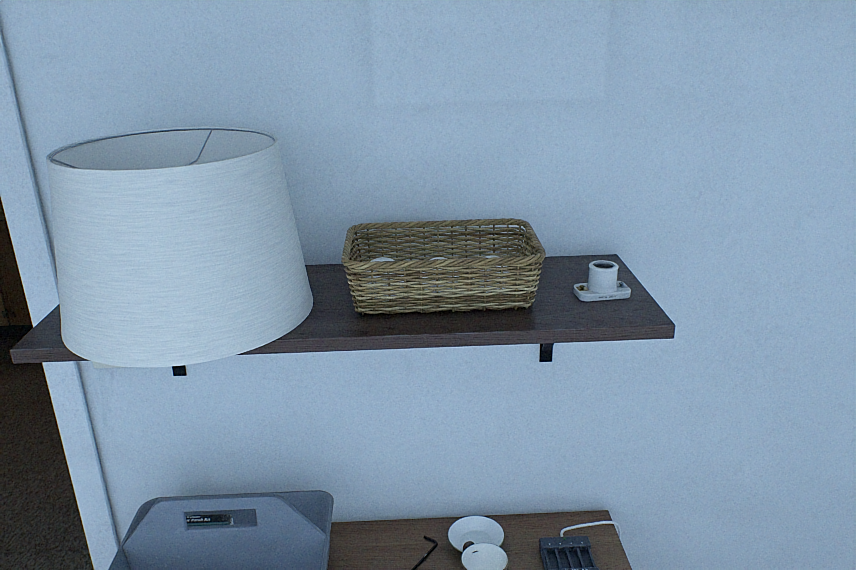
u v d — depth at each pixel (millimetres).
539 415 1433
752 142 1245
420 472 1473
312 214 1262
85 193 902
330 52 1163
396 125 1210
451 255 1301
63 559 2514
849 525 1569
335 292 1172
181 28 1141
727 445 1478
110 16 1130
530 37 1167
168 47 1150
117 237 907
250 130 1132
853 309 1373
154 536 1260
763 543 1578
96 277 930
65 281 970
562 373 1400
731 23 1171
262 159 977
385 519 1513
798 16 1171
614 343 1380
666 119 1225
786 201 1288
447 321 1061
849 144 1254
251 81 1175
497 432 1444
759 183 1273
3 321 4039
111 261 917
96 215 905
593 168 1251
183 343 948
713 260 1324
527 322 1052
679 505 1530
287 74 1173
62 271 972
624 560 1375
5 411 3419
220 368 1367
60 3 1120
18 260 1257
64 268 964
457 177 1248
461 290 1067
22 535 2631
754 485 1519
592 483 1500
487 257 1110
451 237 1219
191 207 912
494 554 1288
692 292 1347
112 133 1197
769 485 1520
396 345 1028
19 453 3103
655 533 1556
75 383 1351
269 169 994
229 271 953
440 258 1109
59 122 1187
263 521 1257
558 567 1343
